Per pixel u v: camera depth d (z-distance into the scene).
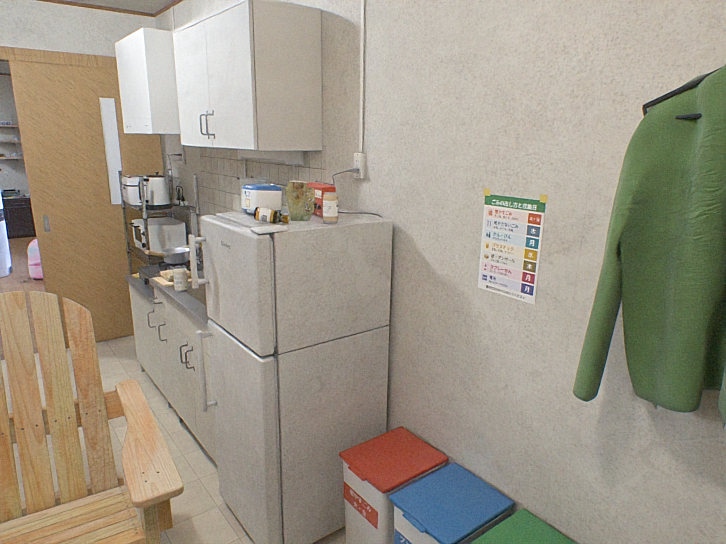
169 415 2.924
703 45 1.046
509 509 1.595
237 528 2.092
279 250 1.600
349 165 2.080
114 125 3.668
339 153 2.124
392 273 1.962
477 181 1.566
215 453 2.345
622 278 1.059
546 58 1.325
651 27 1.118
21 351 1.875
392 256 1.947
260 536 1.896
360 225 1.771
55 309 1.952
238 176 2.960
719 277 0.961
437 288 1.776
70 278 3.703
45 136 3.423
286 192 1.770
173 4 3.344
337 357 1.841
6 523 1.741
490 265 1.571
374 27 1.836
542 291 1.439
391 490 1.673
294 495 1.863
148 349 3.115
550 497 1.523
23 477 1.811
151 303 2.812
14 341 1.870
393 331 2.011
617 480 1.342
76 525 1.646
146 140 3.807
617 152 1.216
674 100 0.977
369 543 1.783
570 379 1.409
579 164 1.296
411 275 1.875
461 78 1.556
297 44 2.041
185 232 3.619
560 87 1.306
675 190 1.009
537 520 1.526
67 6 3.383
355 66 1.955
